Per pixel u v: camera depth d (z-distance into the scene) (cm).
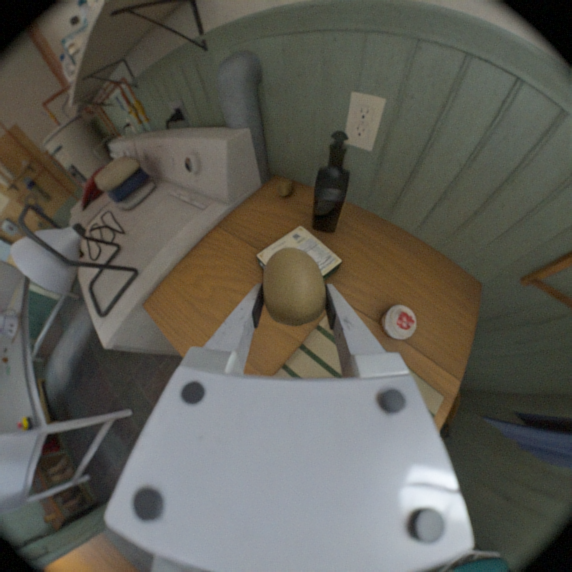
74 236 24.7
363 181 36.5
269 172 53.4
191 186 49.0
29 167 64.9
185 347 33.2
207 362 5.7
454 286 32.1
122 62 25.4
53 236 20.5
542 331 21.0
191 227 43.5
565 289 12.4
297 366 29.5
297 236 36.3
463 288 31.6
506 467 23.0
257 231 42.7
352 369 5.4
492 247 24.0
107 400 108.3
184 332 34.5
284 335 32.5
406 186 30.2
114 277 40.6
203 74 27.8
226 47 19.1
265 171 47.9
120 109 55.9
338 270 36.5
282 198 46.9
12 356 50.2
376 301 33.1
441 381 25.2
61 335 139.6
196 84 31.6
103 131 96.0
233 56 18.7
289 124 34.0
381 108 19.9
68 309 153.4
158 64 25.8
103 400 108.3
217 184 41.2
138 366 119.5
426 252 36.2
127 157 43.8
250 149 37.4
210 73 27.1
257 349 31.9
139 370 118.1
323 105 25.5
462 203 23.6
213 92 32.9
